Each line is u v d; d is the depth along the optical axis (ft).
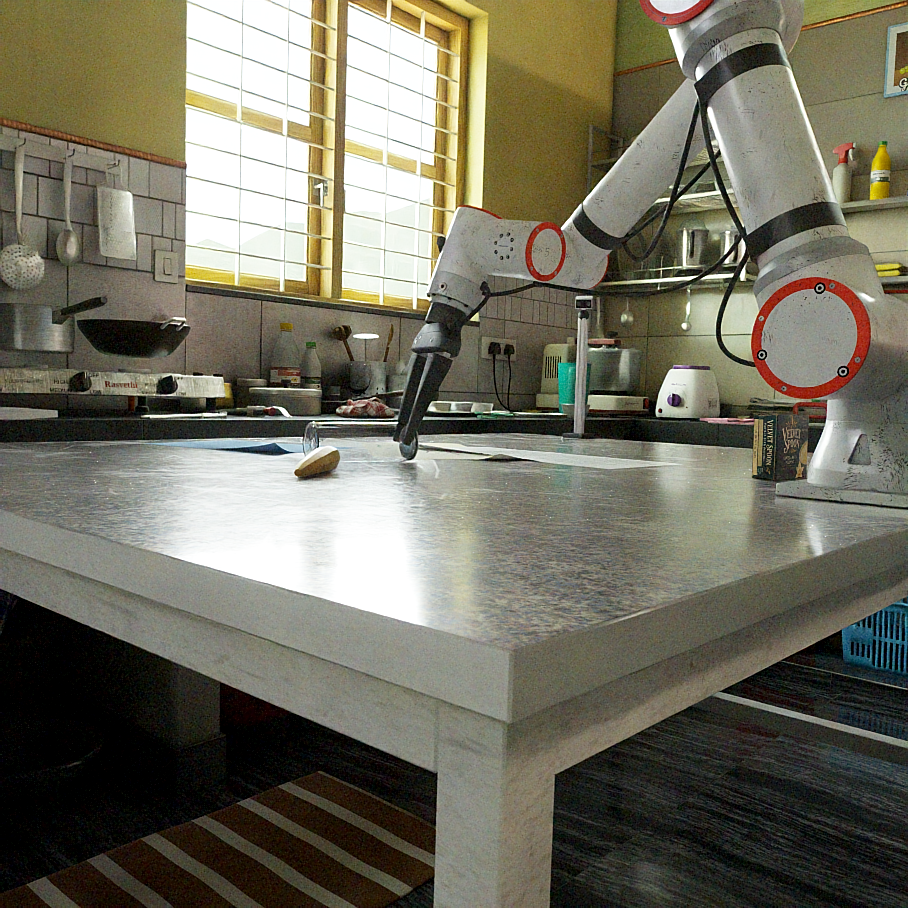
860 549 2.213
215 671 1.711
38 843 5.632
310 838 5.781
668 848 5.820
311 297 9.830
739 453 5.923
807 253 2.812
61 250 7.266
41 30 7.182
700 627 1.584
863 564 2.239
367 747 7.314
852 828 6.178
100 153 7.593
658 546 2.047
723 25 3.001
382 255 10.633
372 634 1.358
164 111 8.032
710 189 11.981
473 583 1.582
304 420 6.907
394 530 2.159
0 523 2.306
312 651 1.458
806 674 9.399
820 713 8.466
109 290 7.733
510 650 1.182
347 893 5.150
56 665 7.636
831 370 2.743
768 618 1.893
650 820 6.200
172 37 8.041
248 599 1.574
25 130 7.117
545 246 3.947
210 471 3.504
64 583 2.140
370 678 1.414
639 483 3.574
